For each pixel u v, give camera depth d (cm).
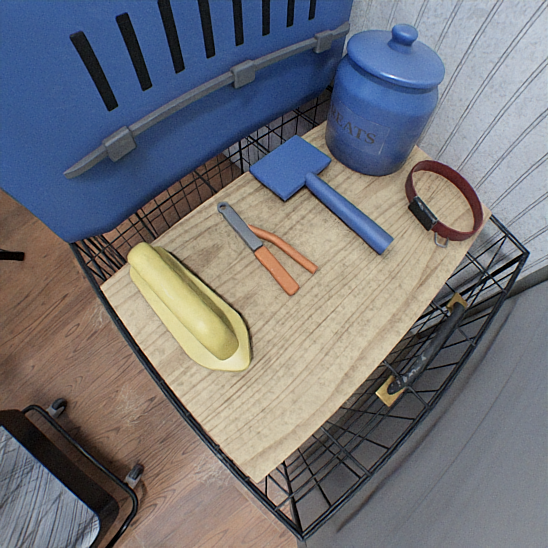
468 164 41.6
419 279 35.2
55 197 24.9
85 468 72.1
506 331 42.0
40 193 23.5
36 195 23.4
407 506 28.1
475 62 30.7
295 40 30.4
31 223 101.5
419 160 42.3
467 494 23.1
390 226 37.8
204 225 37.1
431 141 44.6
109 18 17.0
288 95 38.1
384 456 29.1
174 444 76.7
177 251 35.8
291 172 37.1
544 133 29.9
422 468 32.4
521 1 25.4
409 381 28.9
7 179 20.6
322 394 30.4
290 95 38.4
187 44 22.5
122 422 78.0
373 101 29.4
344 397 30.3
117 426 77.5
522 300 44.4
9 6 14.1
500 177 38.2
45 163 21.3
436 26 31.2
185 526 68.0
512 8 25.9
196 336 24.5
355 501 37.7
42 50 15.9
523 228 39.8
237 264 35.4
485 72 30.6
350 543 29.6
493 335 45.4
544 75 27.0
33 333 86.0
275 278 34.0
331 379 31.0
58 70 17.1
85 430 76.2
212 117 32.2
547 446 20.7
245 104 34.1
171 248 35.9
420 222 37.8
